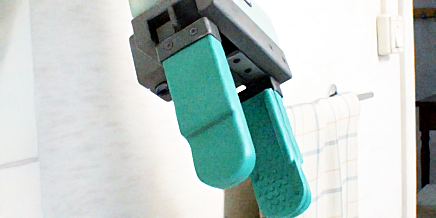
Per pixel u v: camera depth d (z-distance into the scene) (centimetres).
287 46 94.1
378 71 125.3
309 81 100.1
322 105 87.7
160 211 70.4
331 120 88.8
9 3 52.9
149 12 36.3
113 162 64.2
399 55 135.7
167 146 71.3
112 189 64.1
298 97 97.1
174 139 72.4
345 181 93.9
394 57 133.2
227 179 31.3
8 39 52.8
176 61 34.8
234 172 31.1
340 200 89.3
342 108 92.6
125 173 65.7
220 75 33.1
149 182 68.8
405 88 135.7
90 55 61.5
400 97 136.4
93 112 61.9
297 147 38.6
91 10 61.6
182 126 33.0
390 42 123.4
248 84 41.1
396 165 134.8
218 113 32.3
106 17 63.3
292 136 38.8
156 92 40.1
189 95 33.6
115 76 64.4
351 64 114.0
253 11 40.3
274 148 38.2
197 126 32.7
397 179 135.5
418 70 414.6
